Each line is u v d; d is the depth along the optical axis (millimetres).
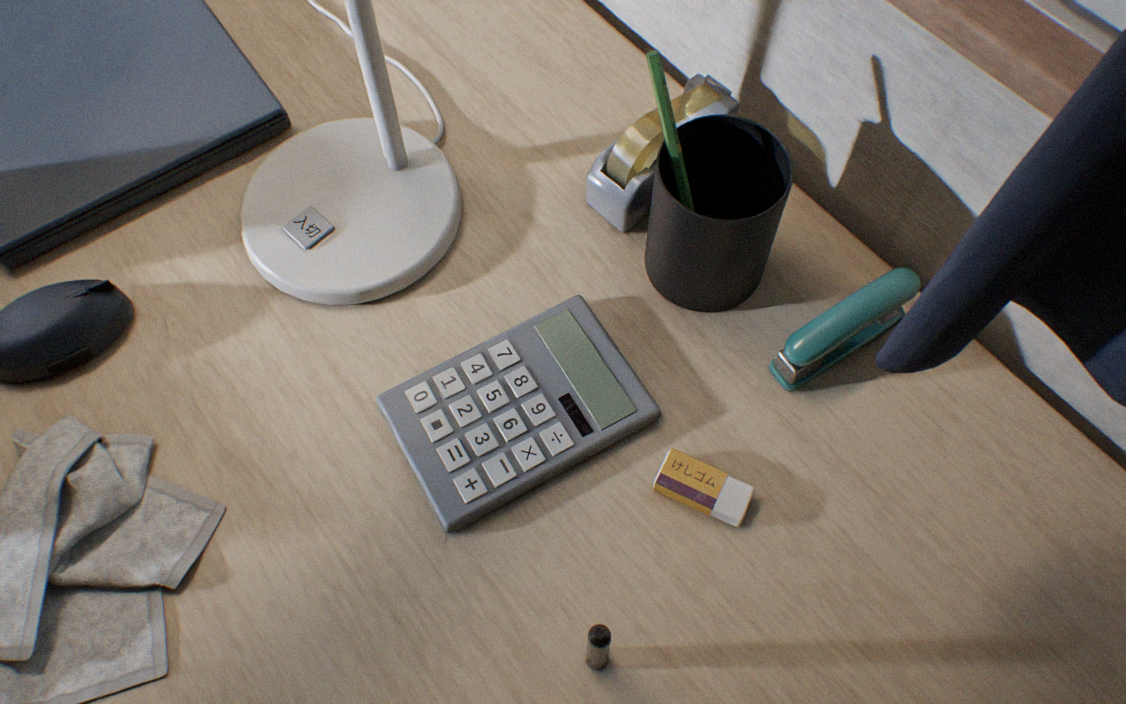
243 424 585
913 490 553
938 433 570
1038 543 536
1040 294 409
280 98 717
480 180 674
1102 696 496
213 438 581
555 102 708
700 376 593
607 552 540
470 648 516
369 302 626
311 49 742
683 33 696
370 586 534
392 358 605
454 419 570
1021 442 566
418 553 543
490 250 644
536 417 568
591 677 507
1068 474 556
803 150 657
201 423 586
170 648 520
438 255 633
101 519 537
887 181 605
